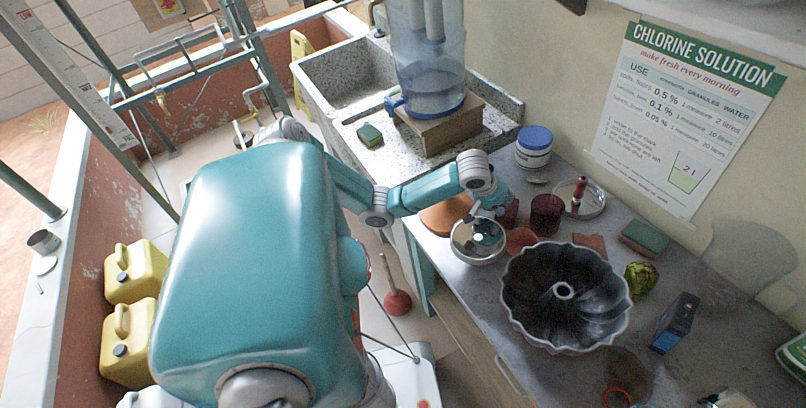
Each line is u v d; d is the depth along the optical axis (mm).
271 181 602
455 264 988
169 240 2359
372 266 1959
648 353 762
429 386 1301
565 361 784
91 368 1440
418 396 1286
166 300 484
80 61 4120
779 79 587
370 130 1382
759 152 664
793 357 670
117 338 1481
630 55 805
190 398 464
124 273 1666
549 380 766
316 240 521
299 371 443
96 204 2060
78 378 1353
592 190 1055
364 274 636
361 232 2120
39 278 1522
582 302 849
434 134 1214
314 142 821
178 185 2718
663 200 897
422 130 1188
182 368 433
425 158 1278
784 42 408
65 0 2126
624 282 770
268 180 605
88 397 1354
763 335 741
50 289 1469
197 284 490
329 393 519
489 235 921
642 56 781
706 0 492
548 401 741
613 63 857
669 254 894
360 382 578
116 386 1525
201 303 470
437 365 1574
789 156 624
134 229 2364
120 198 2377
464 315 1490
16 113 4143
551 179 1116
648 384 726
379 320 1756
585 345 786
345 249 648
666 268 873
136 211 2516
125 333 1473
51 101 4228
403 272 1830
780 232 690
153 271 1722
